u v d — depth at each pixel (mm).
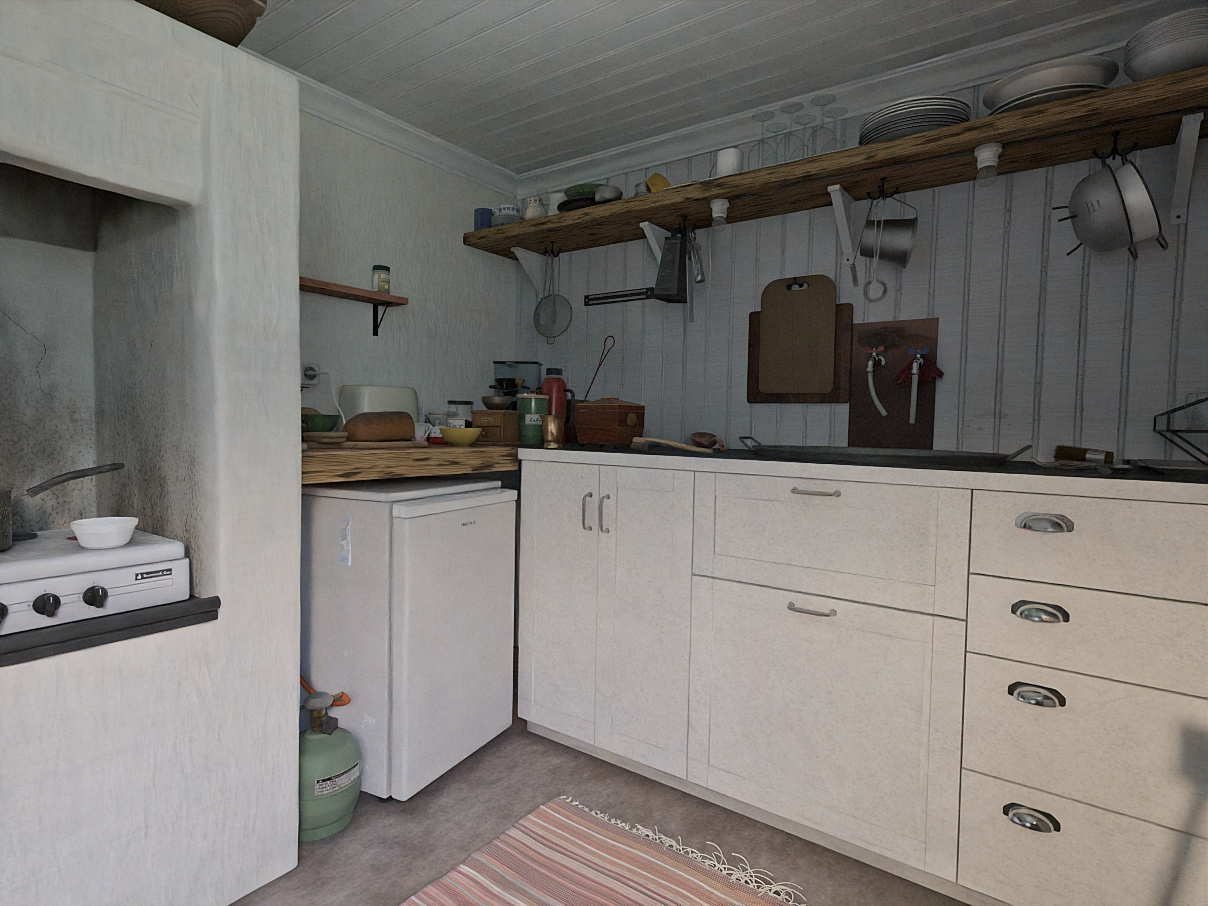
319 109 2073
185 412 1359
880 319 1977
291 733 1430
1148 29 1438
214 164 1261
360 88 2047
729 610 1643
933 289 1896
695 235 2178
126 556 1195
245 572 1334
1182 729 1146
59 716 1103
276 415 1372
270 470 1366
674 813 1675
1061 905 1253
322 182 2107
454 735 1796
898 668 1416
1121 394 1656
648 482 1764
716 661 1668
